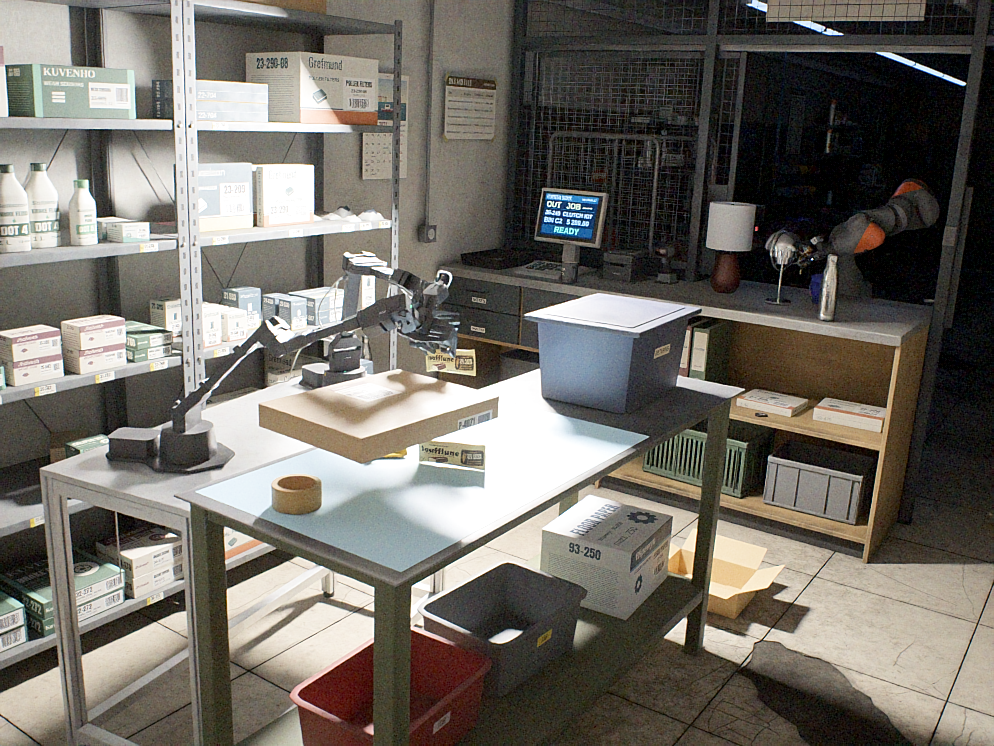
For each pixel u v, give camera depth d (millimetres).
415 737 2042
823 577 3676
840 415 3936
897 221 4076
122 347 2843
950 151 12955
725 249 4204
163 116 3019
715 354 4270
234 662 2933
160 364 2938
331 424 1777
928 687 2949
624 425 2501
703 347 4188
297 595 3366
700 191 4494
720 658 3079
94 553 3340
